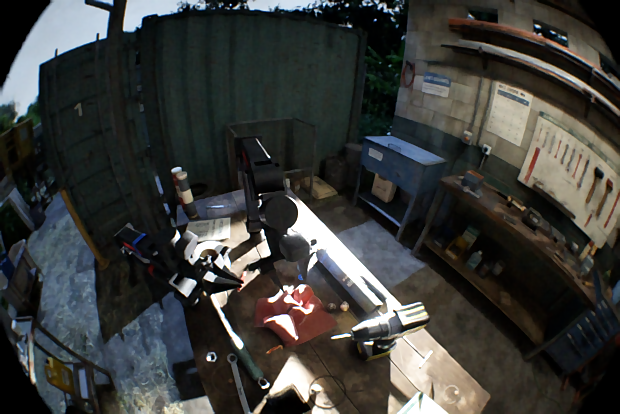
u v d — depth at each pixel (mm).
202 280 348
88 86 844
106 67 657
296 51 2054
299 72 2224
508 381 687
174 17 1104
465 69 1407
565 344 463
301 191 2712
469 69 1369
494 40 971
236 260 743
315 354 479
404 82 2116
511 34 710
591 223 556
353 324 565
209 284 371
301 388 392
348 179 3106
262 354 463
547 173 976
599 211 453
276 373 421
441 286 1634
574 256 679
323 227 952
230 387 364
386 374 423
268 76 2097
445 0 1125
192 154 2111
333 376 424
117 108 832
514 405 459
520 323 965
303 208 1068
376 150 2083
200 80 1718
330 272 707
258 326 499
